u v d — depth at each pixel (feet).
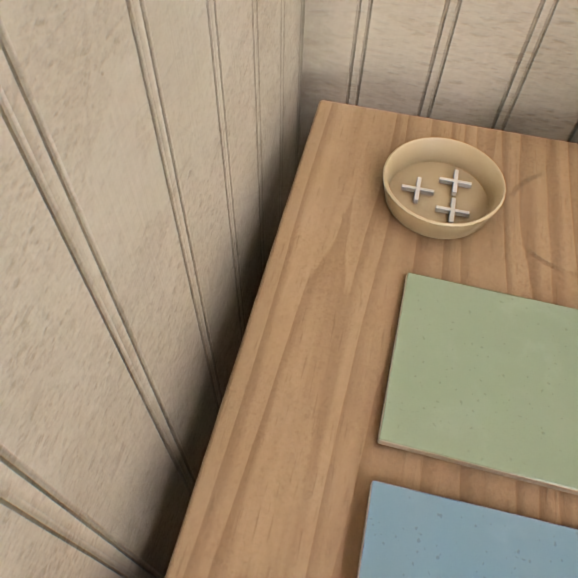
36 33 0.427
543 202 1.280
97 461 0.718
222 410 0.995
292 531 0.886
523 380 1.010
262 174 1.362
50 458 0.591
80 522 0.705
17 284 0.470
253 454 0.952
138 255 0.711
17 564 0.568
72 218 0.535
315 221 1.238
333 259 1.181
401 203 1.258
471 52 1.446
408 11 1.400
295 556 0.866
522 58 1.427
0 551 0.531
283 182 1.690
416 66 1.514
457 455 0.933
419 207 1.252
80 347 0.606
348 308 1.115
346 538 0.881
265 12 1.076
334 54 1.544
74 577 0.722
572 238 1.223
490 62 1.455
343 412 0.995
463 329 1.066
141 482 0.919
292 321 1.097
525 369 1.022
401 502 0.868
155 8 0.615
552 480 0.913
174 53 0.691
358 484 0.927
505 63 1.448
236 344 1.485
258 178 1.326
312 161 1.341
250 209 1.310
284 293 1.132
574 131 1.558
